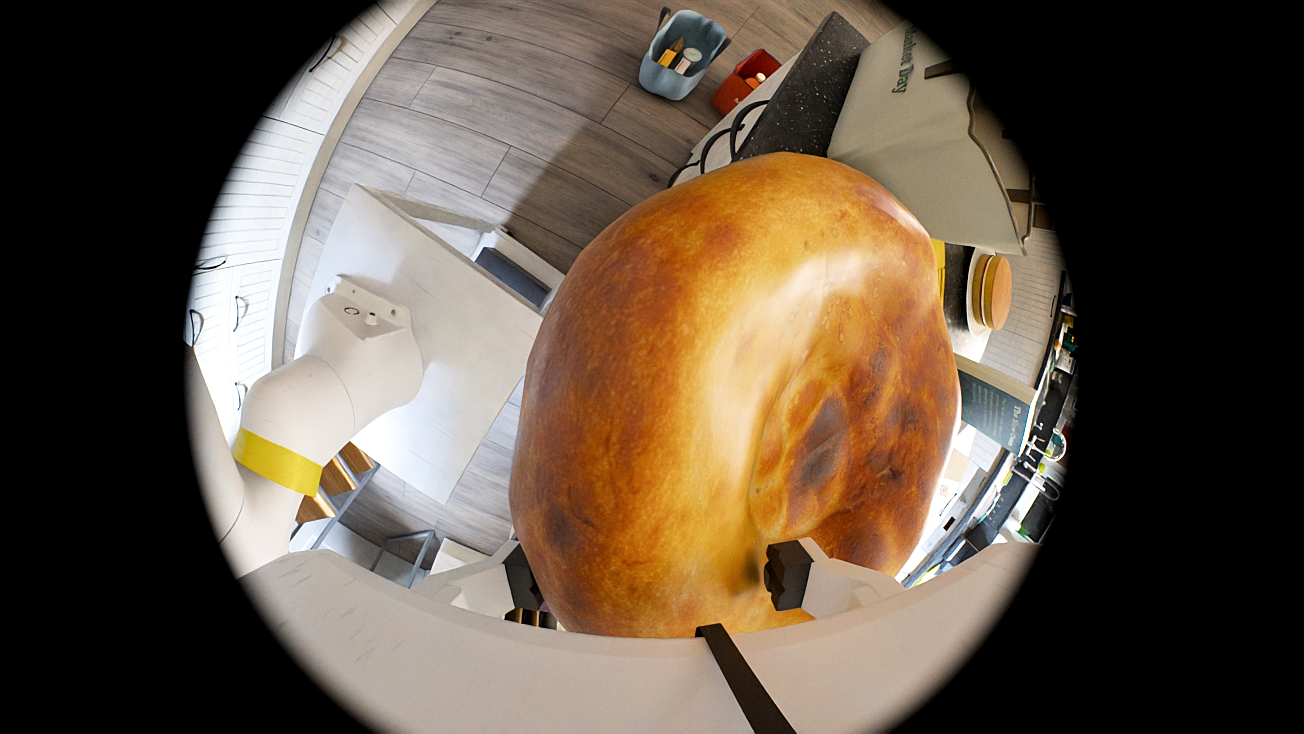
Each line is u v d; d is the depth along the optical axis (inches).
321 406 7.55
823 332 3.50
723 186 2.53
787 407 3.66
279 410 5.76
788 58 35.56
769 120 11.38
